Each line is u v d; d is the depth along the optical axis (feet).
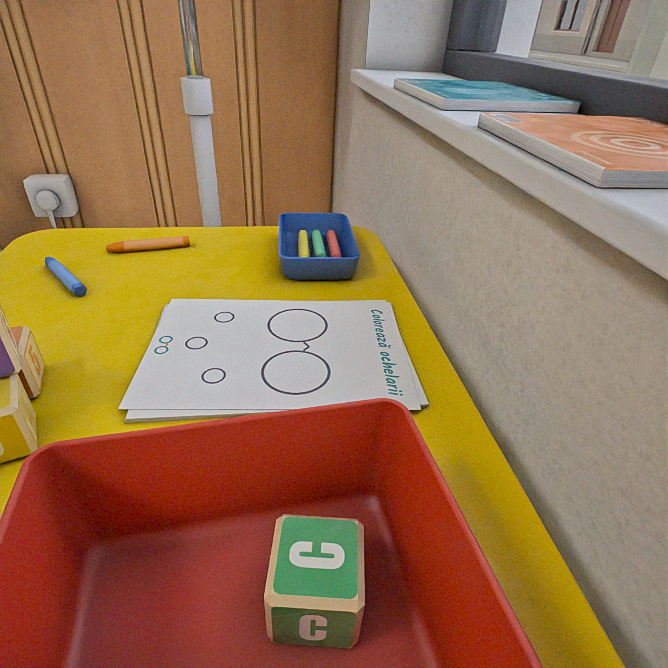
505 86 1.813
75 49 2.949
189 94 2.346
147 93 3.155
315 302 1.430
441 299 1.684
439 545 0.620
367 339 1.278
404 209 2.034
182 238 1.728
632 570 0.864
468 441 1.002
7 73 2.962
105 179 3.427
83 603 0.679
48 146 3.245
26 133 3.172
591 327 0.934
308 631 0.616
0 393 0.872
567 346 1.010
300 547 0.634
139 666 0.621
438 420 1.051
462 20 2.354
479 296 1.396
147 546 0.759
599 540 0.946
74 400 1.049
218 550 0.760
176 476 0.716
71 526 0.697
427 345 1.294
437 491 0.617
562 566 0.778
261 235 1.881
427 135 1.725
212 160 2.584
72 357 1.176
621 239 0.742
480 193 1.353
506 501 0.880
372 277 1.620
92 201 3.502
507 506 0.871
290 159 3.567
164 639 0.649
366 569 0.745
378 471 0.819
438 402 1.101
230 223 3.782
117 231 1.845
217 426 0.683
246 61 3.151
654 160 0.856
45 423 0.988
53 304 1.378
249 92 3.257
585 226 0.823
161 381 1.094
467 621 0.557
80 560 0.716
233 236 1.859
